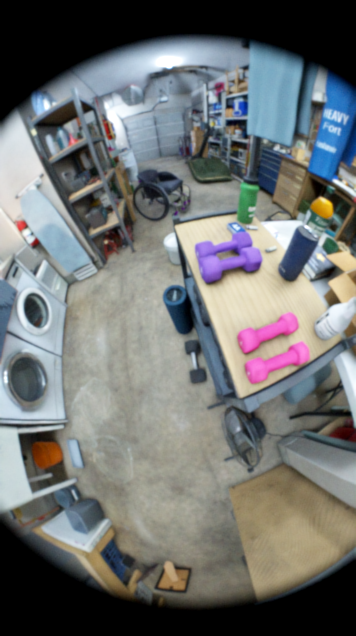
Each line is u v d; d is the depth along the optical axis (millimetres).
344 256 419
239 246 442
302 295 410
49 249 1028
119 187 1461
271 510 395
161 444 916
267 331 329
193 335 1251
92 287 1551
